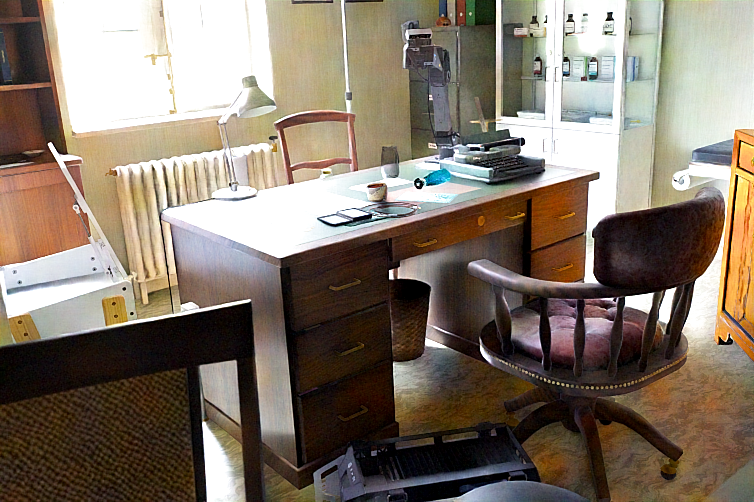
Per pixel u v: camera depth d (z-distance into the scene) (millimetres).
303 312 2119
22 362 959
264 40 4271
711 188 1937
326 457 2307
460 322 3110
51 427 981
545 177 2822
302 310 2116
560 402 2220
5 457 958
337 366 2245
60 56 3548
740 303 2864
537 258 2782
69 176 2109
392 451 1807
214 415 2658
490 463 1746
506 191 2630
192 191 3938
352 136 3935
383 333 2342
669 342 1993
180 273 2626
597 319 2139
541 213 2741
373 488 1644
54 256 2678
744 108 3864
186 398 1039
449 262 3079
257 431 1039
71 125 3646
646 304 3562
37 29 3252
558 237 2841
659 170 4322
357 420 2347
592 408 2202
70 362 983
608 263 1748
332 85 4596
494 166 2905
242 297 2282
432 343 3249
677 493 2159
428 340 3282
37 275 2668
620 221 1721
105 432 1008
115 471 1014
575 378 1929
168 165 3826
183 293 2647
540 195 2682
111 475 1013
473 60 4590
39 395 969
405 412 2685
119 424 1013
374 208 2465
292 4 4299
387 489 1638
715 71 3938
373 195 2541
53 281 2689
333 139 4685
